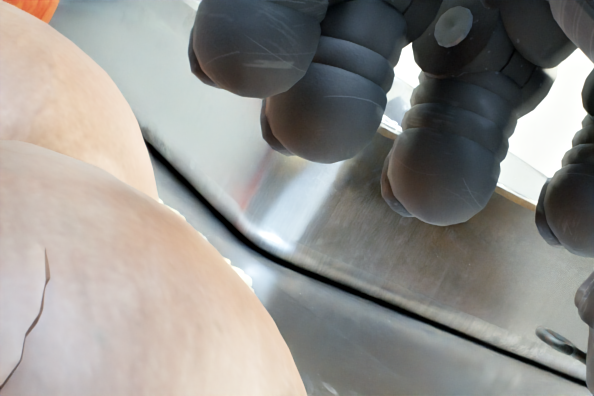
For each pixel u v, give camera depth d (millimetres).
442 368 527
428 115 184
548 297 604
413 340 544
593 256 185
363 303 556
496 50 183
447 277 570
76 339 116
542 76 190
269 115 179
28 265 117
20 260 117
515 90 187
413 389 473
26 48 194
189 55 167
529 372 614
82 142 193
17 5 521
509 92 186
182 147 570
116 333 118
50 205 124
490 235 570
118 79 624
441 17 188
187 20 588
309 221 525
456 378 524
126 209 131
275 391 132
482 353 595
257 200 526
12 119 186
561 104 1048
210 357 125
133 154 205
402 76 963
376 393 442
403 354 513
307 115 174
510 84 186
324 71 175
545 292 601
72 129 192
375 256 547
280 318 463
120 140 202
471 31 185
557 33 184
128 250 126
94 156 194
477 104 183
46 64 195
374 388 447
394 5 179
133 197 135
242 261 508
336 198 524
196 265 132
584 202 181
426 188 182
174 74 588
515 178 774
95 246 123
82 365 115
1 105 186
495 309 592
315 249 532
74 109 194
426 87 187
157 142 591
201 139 561
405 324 564
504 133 186
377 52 177
